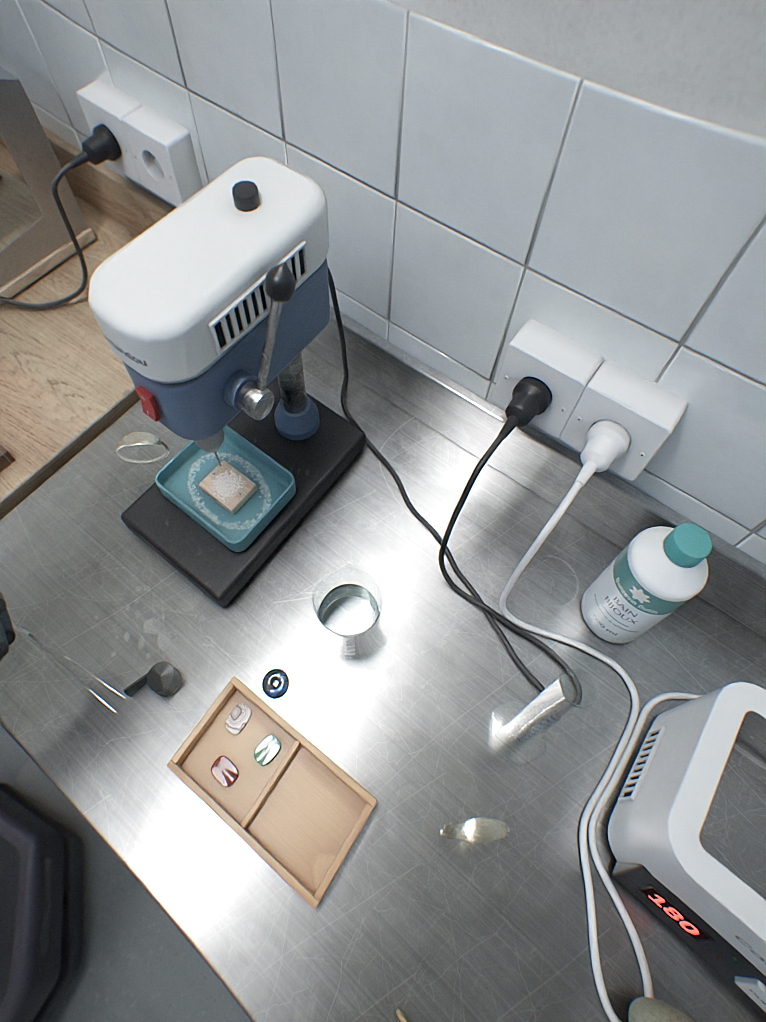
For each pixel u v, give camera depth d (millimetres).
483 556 705
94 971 1254
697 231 434
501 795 585
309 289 544
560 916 541
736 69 371
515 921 539
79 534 719
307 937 533
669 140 408
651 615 573
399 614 671
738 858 505
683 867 443
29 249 891
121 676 639
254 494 702
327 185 640
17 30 835
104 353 856
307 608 674
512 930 536
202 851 563
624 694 631
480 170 511
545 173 477
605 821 576
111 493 746
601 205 465
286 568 698
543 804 582
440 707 624
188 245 462
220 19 587
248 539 657
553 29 412
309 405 727
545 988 519
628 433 552
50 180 865
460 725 615
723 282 449
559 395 573
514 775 594
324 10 508
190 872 556
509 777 593
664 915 525
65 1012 1231
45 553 707
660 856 469
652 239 458
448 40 457
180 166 747
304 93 578
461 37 450
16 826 1152
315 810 573
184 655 649
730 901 435
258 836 563
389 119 536
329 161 616
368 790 587
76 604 677
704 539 512
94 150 767
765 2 352
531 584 689
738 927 445
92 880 1323
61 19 754
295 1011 511
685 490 607
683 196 425
